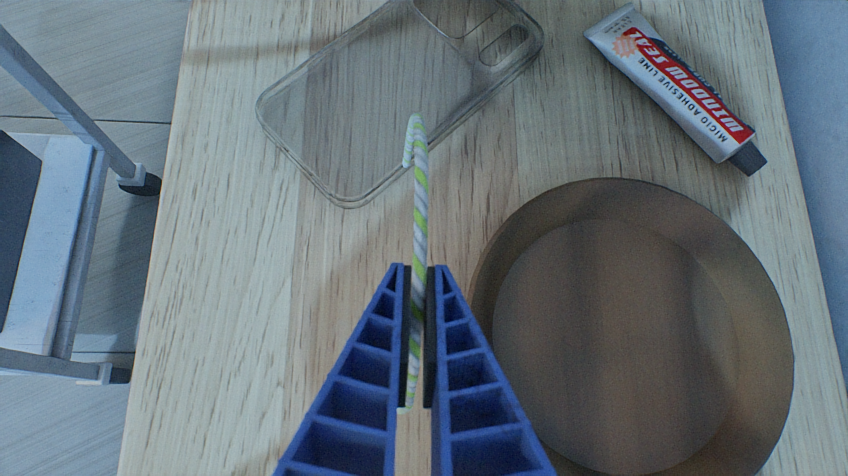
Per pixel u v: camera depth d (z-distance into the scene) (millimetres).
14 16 1175
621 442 248
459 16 314
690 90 289
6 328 785
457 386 120
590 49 316
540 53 312
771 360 254
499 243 253
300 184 276
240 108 285
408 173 283
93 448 947
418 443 245
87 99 1135
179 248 260
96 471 937
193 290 255
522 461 102
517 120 298
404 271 140
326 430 99
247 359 249
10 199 789
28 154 825
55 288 808
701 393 258
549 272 268
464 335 127
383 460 100
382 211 275
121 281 1034
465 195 282
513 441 103
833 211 302
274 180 275
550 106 303
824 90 311
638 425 250
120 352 998
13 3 1184
